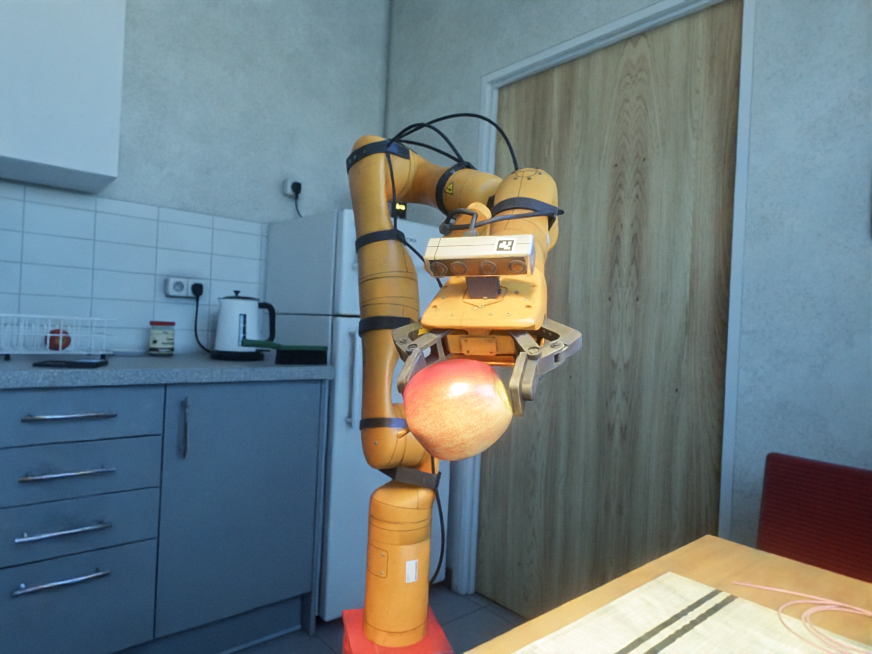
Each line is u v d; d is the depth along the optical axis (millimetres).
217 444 1656
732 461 1479
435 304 491
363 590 1989
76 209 1898
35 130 1549
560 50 1949
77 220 1901
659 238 1714
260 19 2306
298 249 2132
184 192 2132
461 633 1941
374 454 769
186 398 1553
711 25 1618
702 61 1634
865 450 1268
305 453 1848
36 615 1377
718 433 1564
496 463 2182
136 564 1522
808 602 672
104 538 1470
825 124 1348
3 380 1289
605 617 613
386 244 826
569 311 1952
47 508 1385
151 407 1535
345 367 1911
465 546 2218
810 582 730
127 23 1988
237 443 1696
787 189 1405
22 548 1355
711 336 1587
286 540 1813
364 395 806
